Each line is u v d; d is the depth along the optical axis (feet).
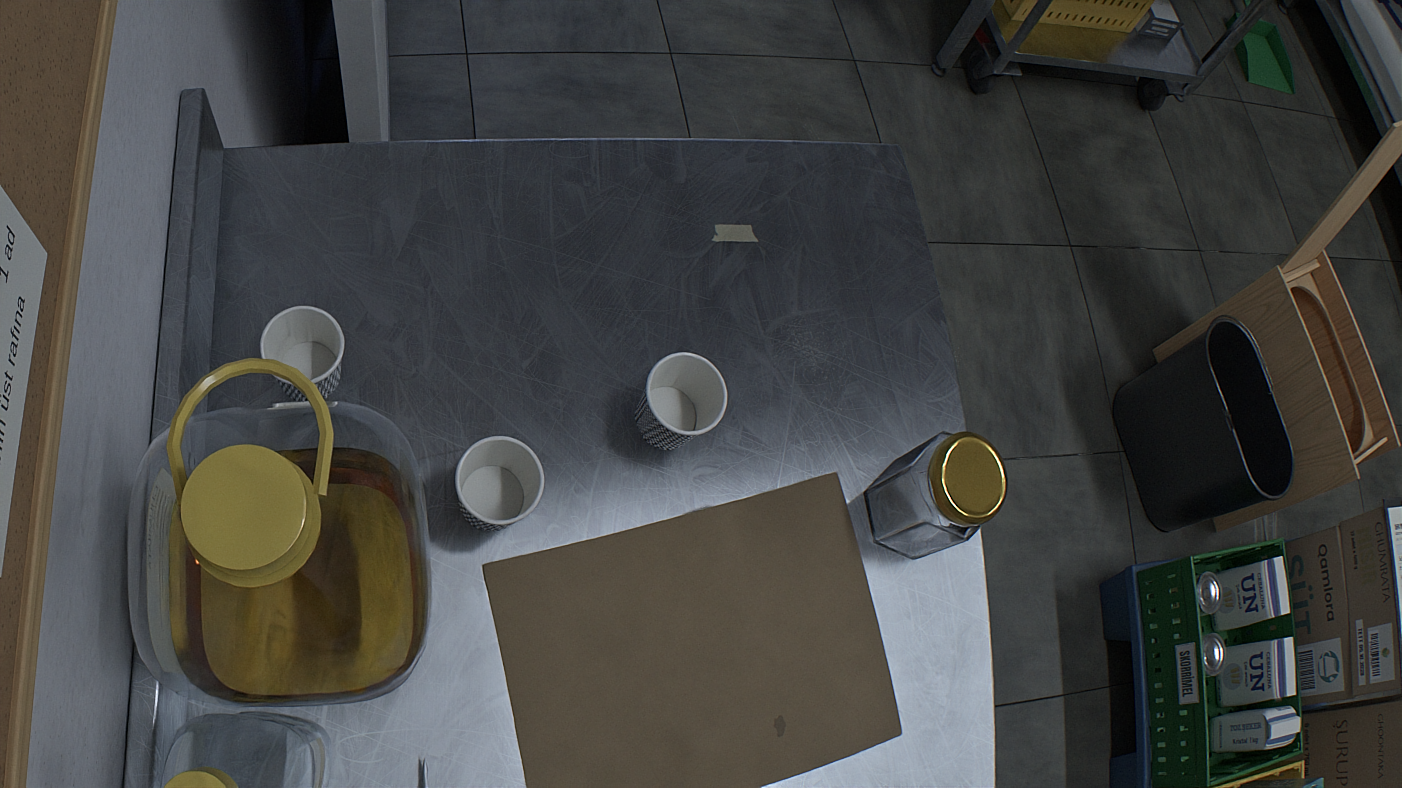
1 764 1.167
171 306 2.232
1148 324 4.298
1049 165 4.864
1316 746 2.465
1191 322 4.192
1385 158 2.180
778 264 2.232
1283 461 2.962
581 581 2.069
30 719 1.240
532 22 6.126
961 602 1.803
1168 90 4.360
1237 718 2.788
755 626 1.925
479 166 2.525
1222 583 3.158
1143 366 4.225
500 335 2.338
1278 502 3.117
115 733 1.834
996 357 4.560
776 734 1.807
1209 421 3.284
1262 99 4.468
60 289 1.433
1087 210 4.680
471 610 2.107
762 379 2.137
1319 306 2.989
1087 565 3.958
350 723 2.070
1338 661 2.365
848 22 5.607
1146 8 4.118
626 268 2.326
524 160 2.503
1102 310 4.436
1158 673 3.204
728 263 2.266
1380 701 2.100
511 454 2.099
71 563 1.615
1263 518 3.585
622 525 2.097
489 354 2.326
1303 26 4.507
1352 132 4.067
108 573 1.821
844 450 2.020
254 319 2.499
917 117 5.234
